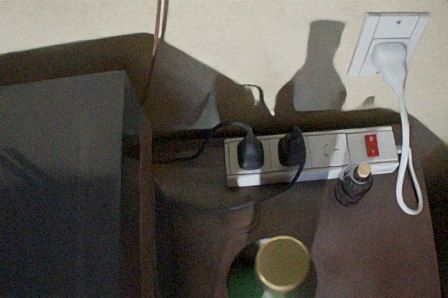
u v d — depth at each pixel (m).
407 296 0.511
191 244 0.561
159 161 0.604
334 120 0.630
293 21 0.415
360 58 0.465
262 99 0.560
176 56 0.460
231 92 0.539
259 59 0.475
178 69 0.484
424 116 0.633
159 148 0.618
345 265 0.535
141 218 0.396
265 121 0.621
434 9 0.394
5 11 0.362
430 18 0.408
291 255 0.251
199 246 0.560
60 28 0.398
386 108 0.601
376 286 0.521
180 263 0.552
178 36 0.428
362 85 0.537
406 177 0.575
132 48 0.441
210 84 0.519
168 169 0.605
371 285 0.522
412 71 0.508
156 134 0.641
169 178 0.599
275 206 0.574
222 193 0.586
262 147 0.556
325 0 0.386
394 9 0.397
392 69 0.428
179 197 0.588
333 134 0.570
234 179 0.558
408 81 0.531
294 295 0.322
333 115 0.614
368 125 0.614
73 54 0.440
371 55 0.452
